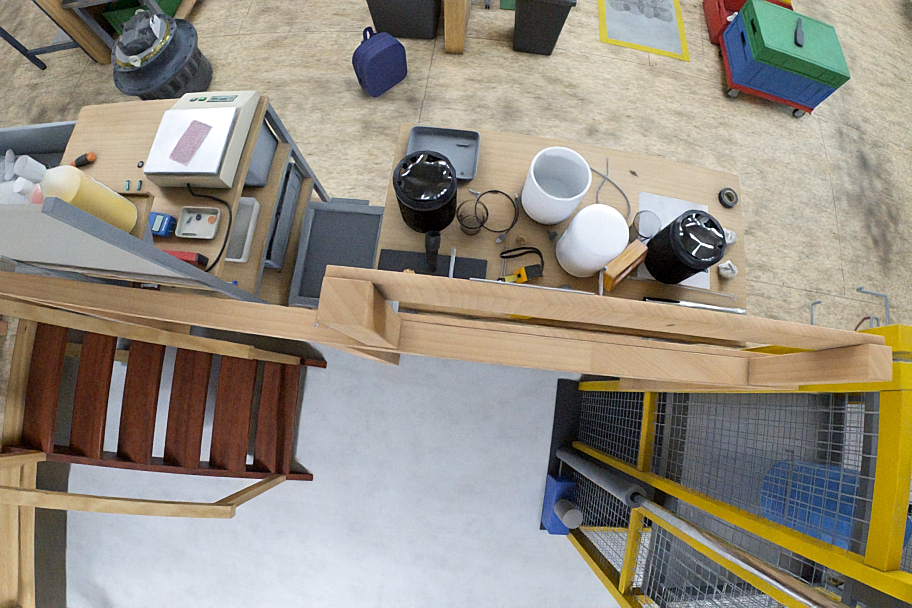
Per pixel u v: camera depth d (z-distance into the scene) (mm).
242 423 2745
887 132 2166
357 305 589
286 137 1359
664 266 1056
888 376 572
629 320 659
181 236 1064
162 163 1020
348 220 1473
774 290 1964
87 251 787
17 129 1267
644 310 610
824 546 774
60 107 2158
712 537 1112
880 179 2098
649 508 1545
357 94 2127
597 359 947
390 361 1809
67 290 968
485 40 2193
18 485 1935
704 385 1303
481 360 946
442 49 2180
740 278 1146
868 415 799
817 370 705
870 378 572
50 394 2030
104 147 1140
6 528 1807
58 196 579
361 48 1845
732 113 2139
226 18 2245
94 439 2170
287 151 1390
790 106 2041
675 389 1503
